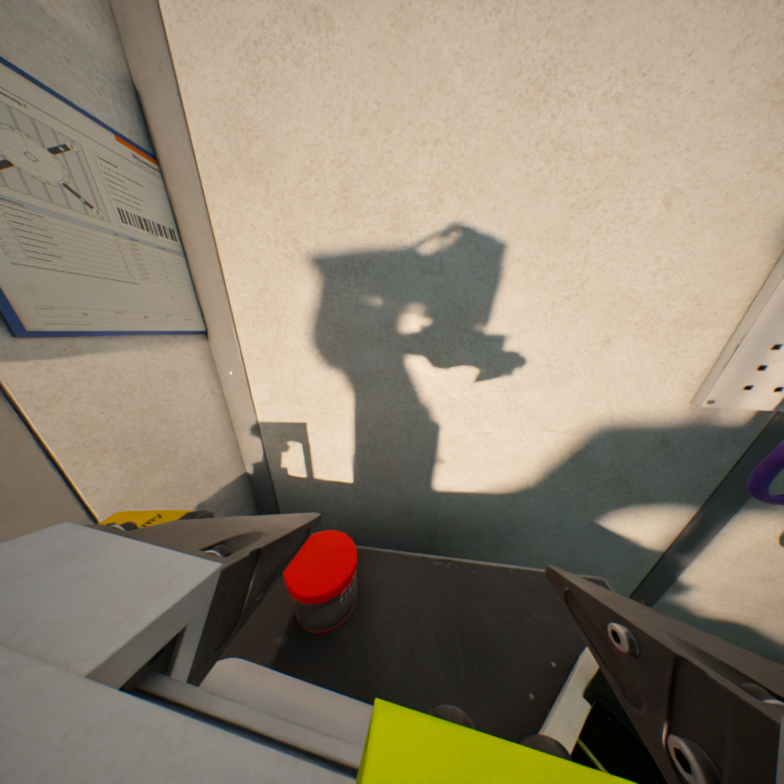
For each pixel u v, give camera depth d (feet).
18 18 0.685
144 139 1.000
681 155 0.841
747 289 0.971
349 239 1.074
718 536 1.488
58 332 0.803
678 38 0.740
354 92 0.878
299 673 0.711
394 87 0.860
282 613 0.859
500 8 0.759
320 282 1.164
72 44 0.787
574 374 1.193
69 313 0.823
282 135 0.954
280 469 1.722
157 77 0.927
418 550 1.902
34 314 0.750
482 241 1.015
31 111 0.713
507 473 1.490
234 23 0.844
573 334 1.119
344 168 0.972
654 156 0.850
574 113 0.831
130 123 0.951
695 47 0.743
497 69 0.812
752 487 1.108
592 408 1.253
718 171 0.846
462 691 0.683
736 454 1.258
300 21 0.823
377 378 1.335
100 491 0.957
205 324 1.328
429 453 1.501
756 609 1.705
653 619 0.206
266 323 1.284
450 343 1.207
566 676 0.718
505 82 0.822
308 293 1.193
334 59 0.850
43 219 0.752
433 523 1.755
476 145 0.896
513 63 0.802
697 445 1.265
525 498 1.553
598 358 1.149
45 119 0.739
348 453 1.583
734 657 0.169
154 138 1.008
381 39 0.817
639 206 0.909
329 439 1.554
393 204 1.001
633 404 1.218
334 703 0.323
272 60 0.870
